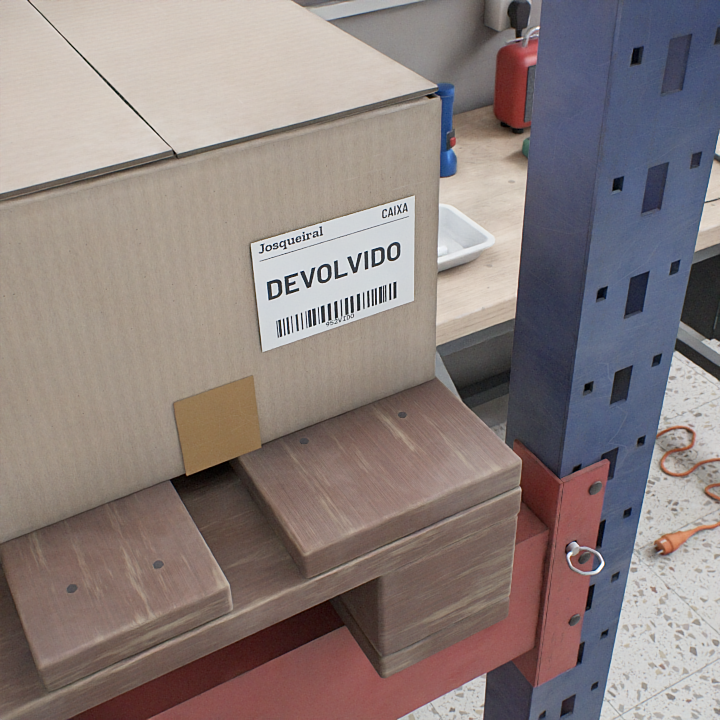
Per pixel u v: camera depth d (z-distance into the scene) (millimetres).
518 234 1568
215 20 618
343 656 676
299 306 545
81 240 461
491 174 1741
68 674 480
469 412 609
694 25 528
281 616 536
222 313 523
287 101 511
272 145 485
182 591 502
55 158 460
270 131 485
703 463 2420
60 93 526
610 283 608
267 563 544
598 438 692
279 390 572
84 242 462
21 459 509
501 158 1791
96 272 474
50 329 477
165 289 498
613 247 591
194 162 469
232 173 482
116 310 490
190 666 636
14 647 504
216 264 505
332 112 498
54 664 472
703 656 1980
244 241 506
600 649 868
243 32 597
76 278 470
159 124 491
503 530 599
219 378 545
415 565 573
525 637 790
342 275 548
